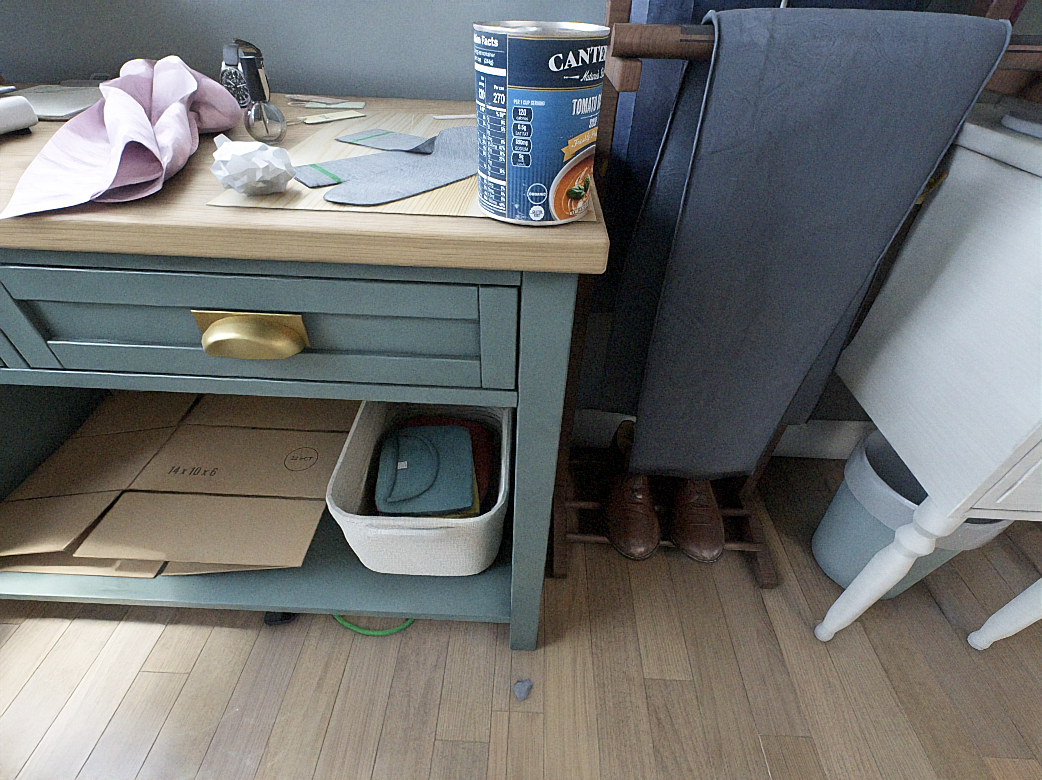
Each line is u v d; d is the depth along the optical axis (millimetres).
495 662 820
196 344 443
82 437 1010
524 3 668
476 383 453
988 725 771
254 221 348
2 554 768
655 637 859
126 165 367
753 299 563
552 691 789
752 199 494
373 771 703
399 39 699
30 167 390
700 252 531
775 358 615
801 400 734
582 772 709
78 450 971
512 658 825
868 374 747
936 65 421
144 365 454
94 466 920
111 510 815
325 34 699
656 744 738
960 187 602
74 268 393
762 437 718
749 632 870
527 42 283
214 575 798
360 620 867
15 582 780
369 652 827
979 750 745
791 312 572
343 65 722
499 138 323
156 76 476
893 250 652
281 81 738
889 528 804
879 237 519
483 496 852
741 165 476
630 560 972
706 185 491
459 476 817
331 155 476
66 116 558
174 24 698
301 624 859
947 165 623
